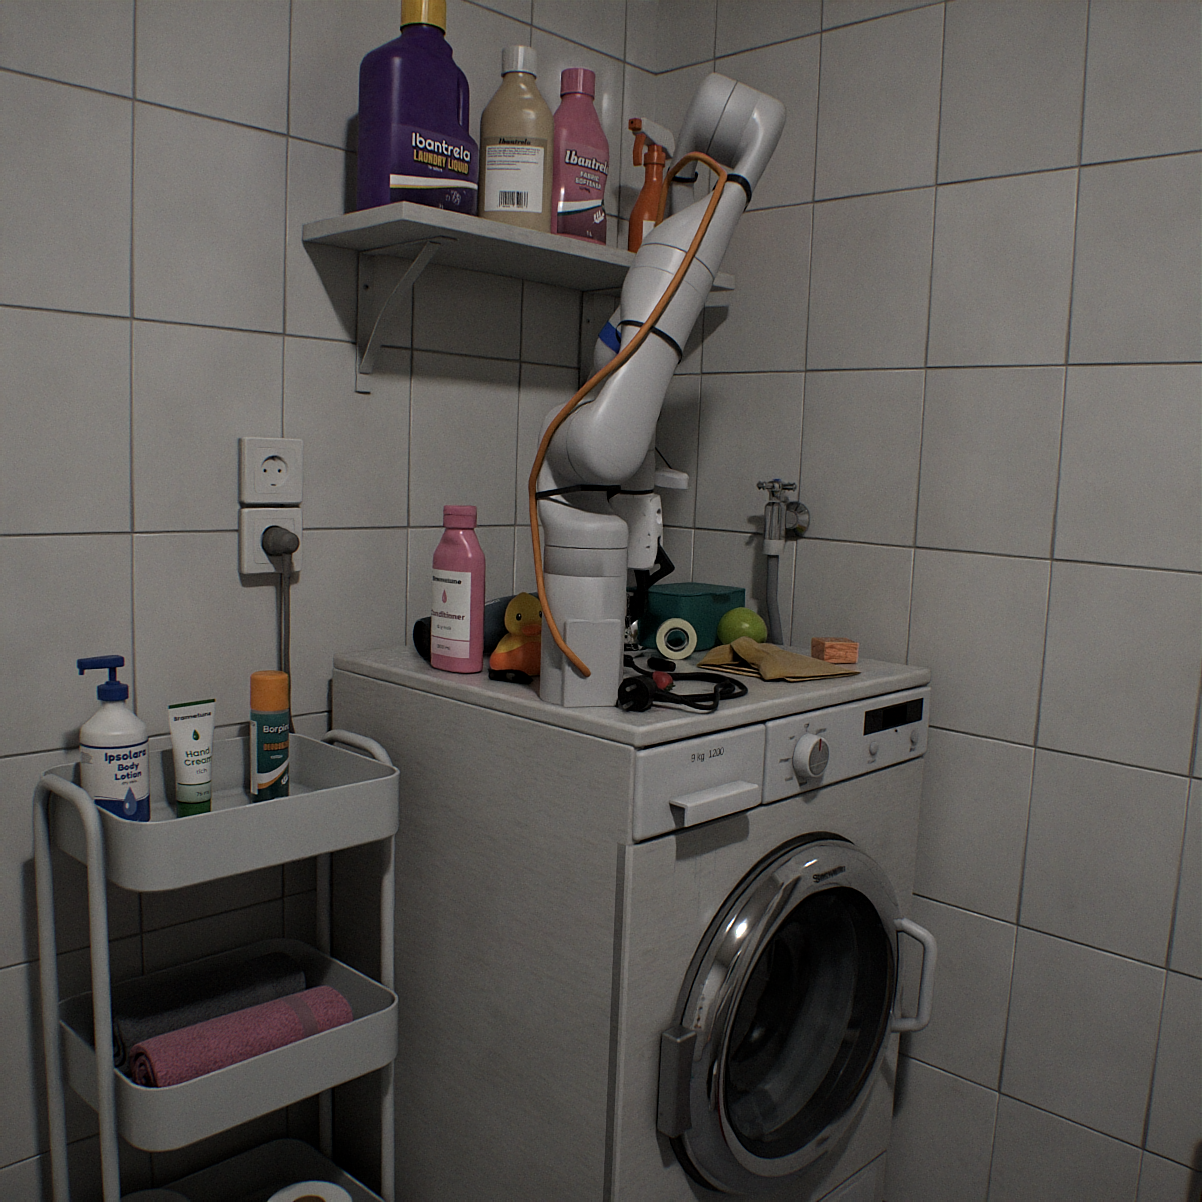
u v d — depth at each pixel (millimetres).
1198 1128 1416
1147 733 1436
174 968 1436
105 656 1261
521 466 1803
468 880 1377
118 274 1320
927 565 1635
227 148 1395
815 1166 1543
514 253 1531
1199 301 1357
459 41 1621
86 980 1389
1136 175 1395
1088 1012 1509
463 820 1375
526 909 1308
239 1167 1537
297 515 1506
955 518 1600
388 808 1324
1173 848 1421
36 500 1284
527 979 1315
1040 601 1523
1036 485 1516
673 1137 1252
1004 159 1511
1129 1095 1476
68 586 1323
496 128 1502
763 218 1785
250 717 1414
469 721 1354
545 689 1283
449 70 1426
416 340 1633
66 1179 1286
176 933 1470
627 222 1905
